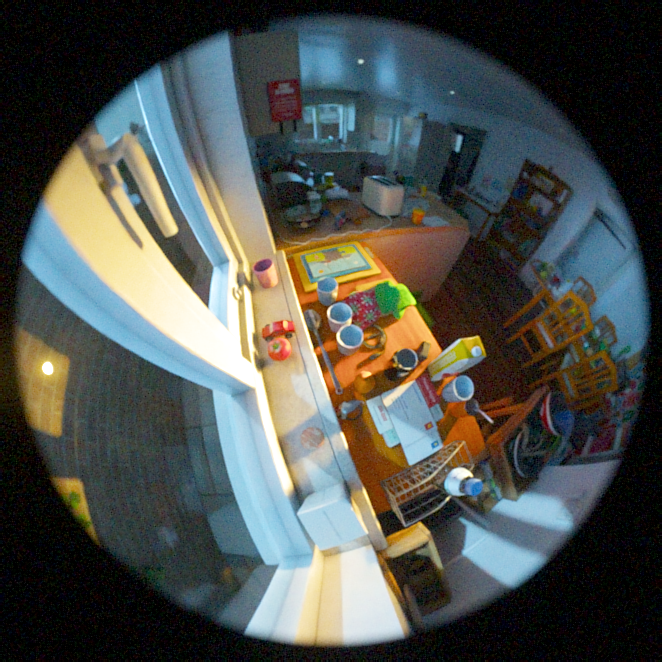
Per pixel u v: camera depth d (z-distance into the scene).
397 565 0.171
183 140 0.171
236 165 0.333
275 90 0.381
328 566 0.166
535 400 0.480
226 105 0.174
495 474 0.415
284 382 0.420
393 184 0.813
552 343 0.904
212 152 0.271
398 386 0.497
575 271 1.432
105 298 0.073
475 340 0.355
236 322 0.418
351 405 0.465
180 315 0.167
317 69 0.735
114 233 0.068
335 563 0.174
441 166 2.529
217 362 0.230
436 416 0.434
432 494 0.593
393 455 0.400
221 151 0.280
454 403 0.457
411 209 0.955
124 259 0.084
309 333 0.590
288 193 0.917
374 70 0.702
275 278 0.559
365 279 0.706
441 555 0.251
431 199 1.158
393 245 0.942
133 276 0.096
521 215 1.484
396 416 0.438
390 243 0.922
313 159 2.727
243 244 0.565
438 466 0.305
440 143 2.079
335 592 0.090
